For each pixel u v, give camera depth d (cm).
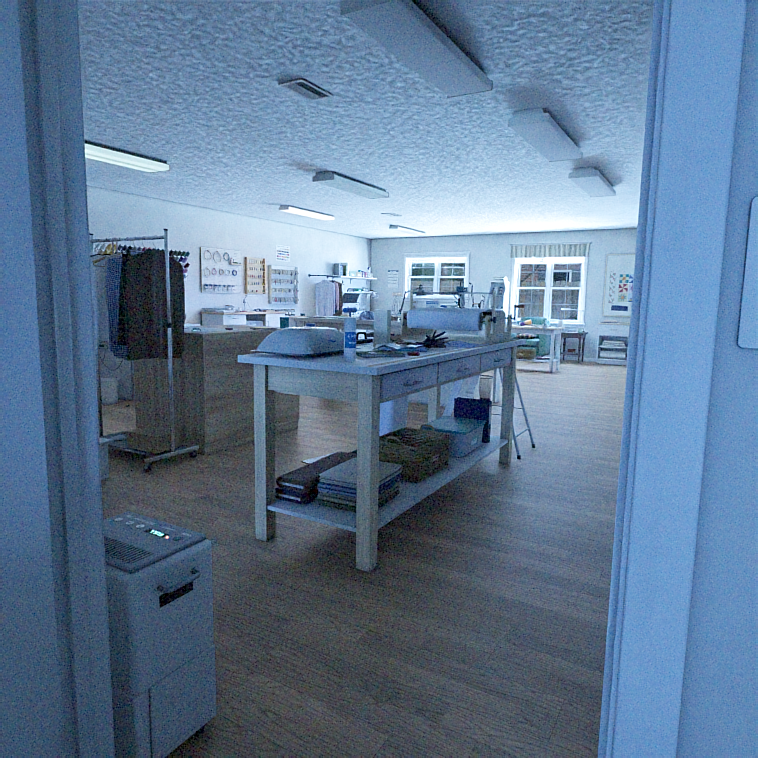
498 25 290.3
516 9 274.0
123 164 575.4
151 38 312.2
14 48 86.3
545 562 258.8
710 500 47.0
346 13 260.7
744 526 46.0
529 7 271.9
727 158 42.8
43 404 99.0
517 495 347.0
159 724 137.9
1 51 84.8
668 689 48.9
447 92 358.5
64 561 104.6
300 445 454.2
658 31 49.2
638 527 49.0
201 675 148.6
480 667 184.1
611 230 1091.0
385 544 274.7
